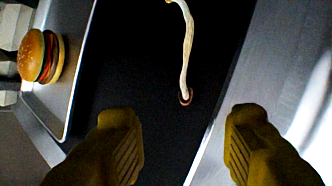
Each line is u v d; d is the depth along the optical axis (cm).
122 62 37.2
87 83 42.6
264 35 16.3
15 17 58.2
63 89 47.5
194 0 29.7
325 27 20.8
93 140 11.5
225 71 27.2
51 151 51.7
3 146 126.7
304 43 22.2
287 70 22.9
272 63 19.2
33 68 42.5
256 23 14.9
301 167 8.2
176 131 31.0
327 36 20.7
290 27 19.6
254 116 11.7
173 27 31.6
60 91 48.2
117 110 12.3
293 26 20.1
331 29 20.4
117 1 38.4
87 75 42.6
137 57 35.3
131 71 36.0
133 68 35.7
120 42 37.6
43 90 53.4
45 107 52.3
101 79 40.1
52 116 49.8
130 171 11.9
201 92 29.0
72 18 46.5
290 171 8.1
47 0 53.1
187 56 28.7
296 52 22.7
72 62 45.6
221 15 27.5
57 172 8.7
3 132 124.3
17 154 135.3
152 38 33.7
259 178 9.7
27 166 143.1
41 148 55.1
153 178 33.1
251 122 11.7
